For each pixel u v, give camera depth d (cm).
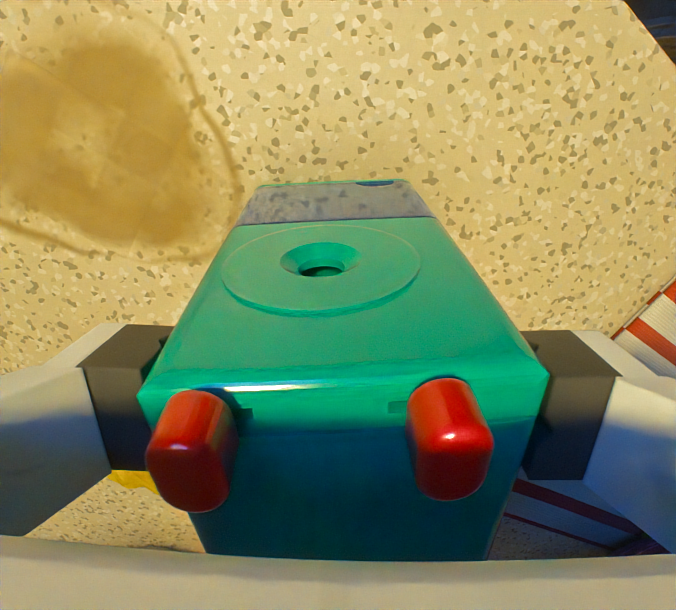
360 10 10.4
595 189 13.1
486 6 10.4
